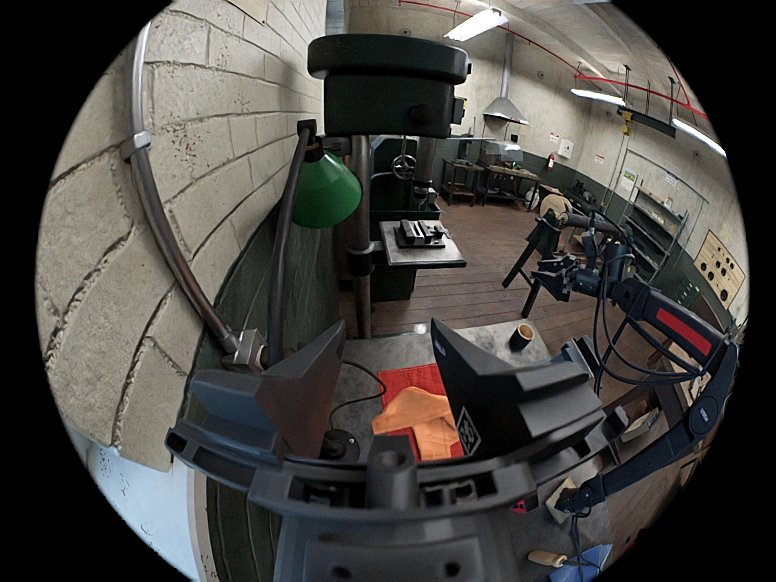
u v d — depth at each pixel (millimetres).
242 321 294
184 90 95
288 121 462
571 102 2620
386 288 1772
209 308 185
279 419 52
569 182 4071
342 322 118
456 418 87
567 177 3974
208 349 197
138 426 63
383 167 1140
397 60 363
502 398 54
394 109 484
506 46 1903
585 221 1346
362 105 465
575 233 3513
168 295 139
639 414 738
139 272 100
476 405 69
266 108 314
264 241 396
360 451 348
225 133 206
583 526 132
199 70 98
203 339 191
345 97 441
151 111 66
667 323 135
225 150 218
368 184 684
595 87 2062
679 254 1483
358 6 1458
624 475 106
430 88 447
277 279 175
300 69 450
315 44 304
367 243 834
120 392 58
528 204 4035
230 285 266
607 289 285
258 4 100
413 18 1712
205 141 168
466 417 76
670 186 1383
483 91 2721
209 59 102
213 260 224
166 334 130
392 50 341
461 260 785
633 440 618
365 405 424
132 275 92
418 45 333
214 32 75
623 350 1443
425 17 1693
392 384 464
